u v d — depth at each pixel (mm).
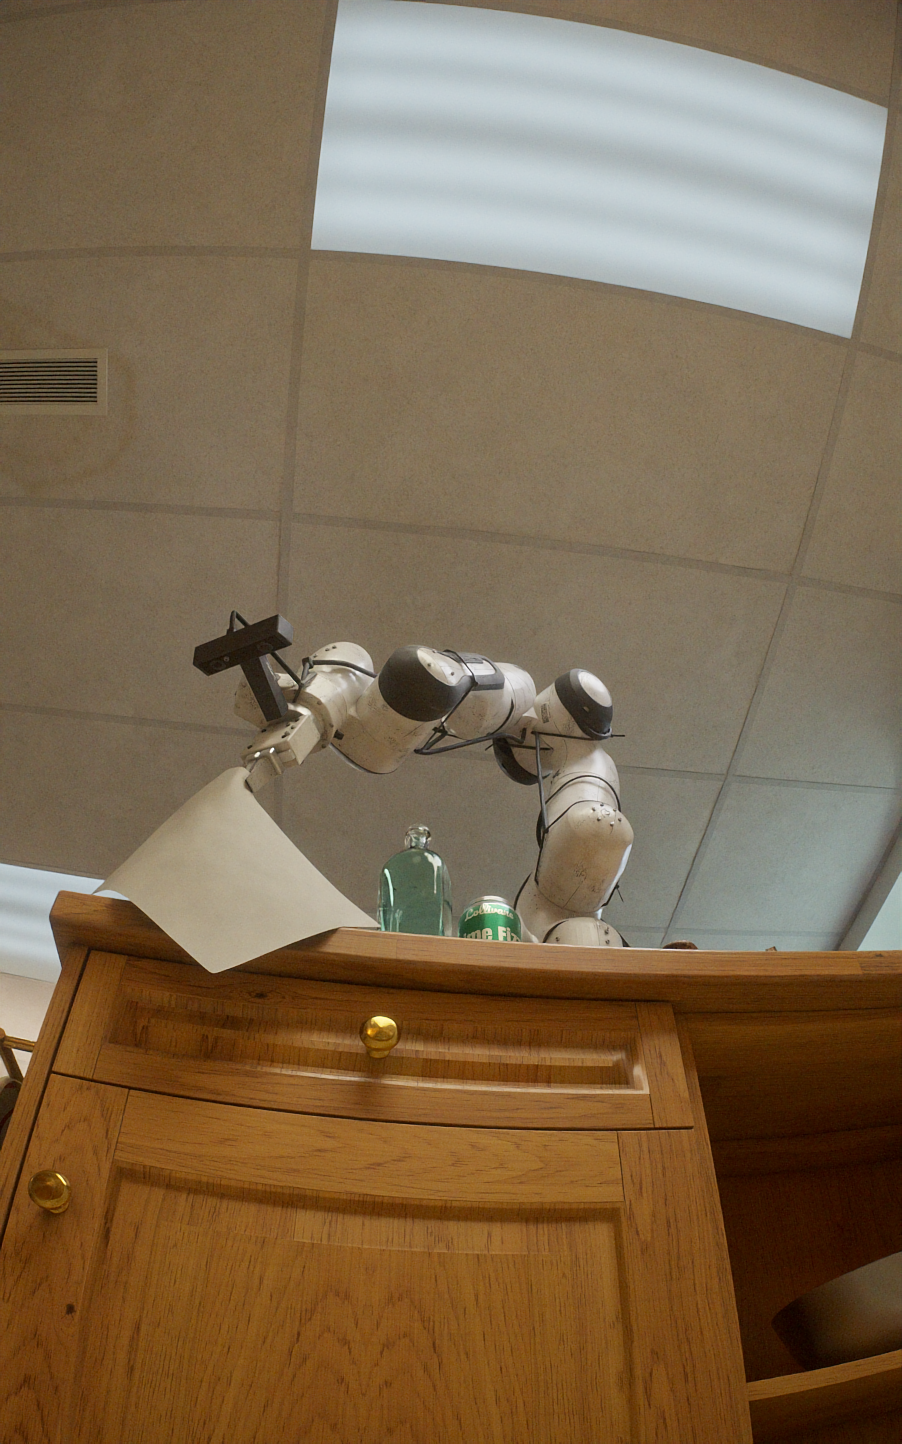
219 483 2015
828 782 2456
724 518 2036
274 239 1707
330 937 797
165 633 2231
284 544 2096
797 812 2518
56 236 1678
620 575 2126
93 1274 522
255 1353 492
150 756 2441
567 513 2045
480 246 1715
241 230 1694
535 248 1713
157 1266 538
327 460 1985
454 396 1901
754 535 2056
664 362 1840
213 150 1590
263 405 1914
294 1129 659
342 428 1944
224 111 1541
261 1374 478
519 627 2209
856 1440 655
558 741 1439
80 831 2603
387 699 1121
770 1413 545
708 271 1719
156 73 1480
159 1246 553
